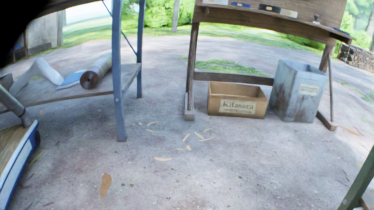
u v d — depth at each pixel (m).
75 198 0.720
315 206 0.885
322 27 0.983
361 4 8.784
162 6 4.606
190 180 0.881
